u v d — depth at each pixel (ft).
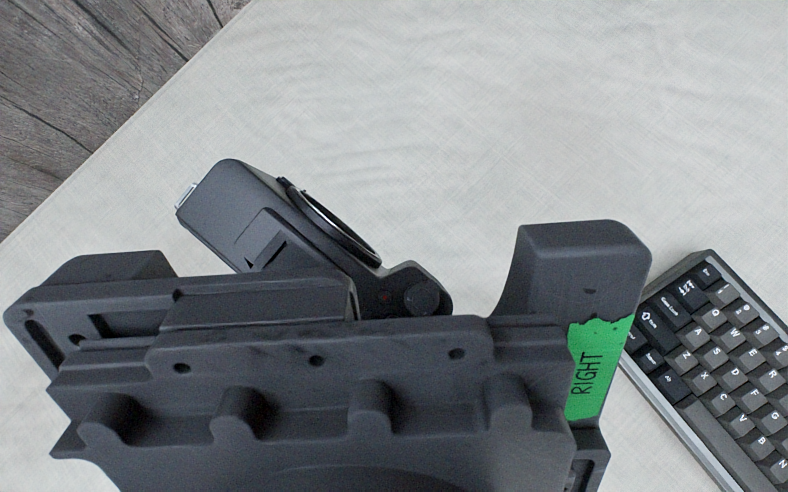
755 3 1.327
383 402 0.193
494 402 0.188
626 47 1.366
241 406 0.196
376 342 0.187
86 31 1.305
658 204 1.258
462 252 1.323
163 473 0.218
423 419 0.205
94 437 0.200
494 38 1.446
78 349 0.247
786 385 1.036
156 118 1.604
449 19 1.487
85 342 0.231
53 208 1.600
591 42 1.388
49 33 1.239
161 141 1.581
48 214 1.599
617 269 0.237
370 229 1.385
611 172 1.298
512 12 1.454
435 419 0.204
